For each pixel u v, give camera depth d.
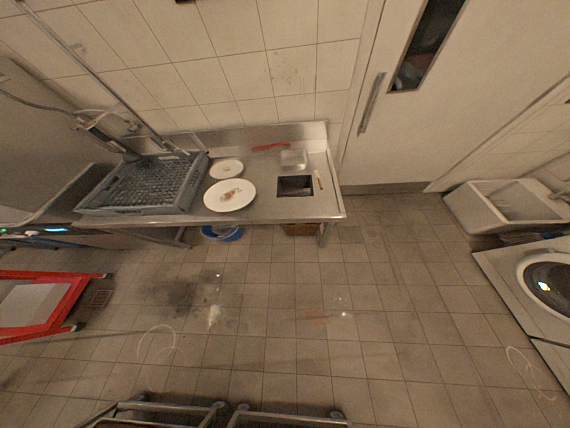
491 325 1.056
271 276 1.375
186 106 0.896
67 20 0.603
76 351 1.196
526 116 0.932
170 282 1.430
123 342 1.200
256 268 1.428
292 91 0.820
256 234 1.631
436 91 0.827
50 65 0.730
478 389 0.904
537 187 1.295
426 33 0.633
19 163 0.698
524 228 1.238
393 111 0.926
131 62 0.717
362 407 0.907
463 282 1.212
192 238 1.678
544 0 0.559
